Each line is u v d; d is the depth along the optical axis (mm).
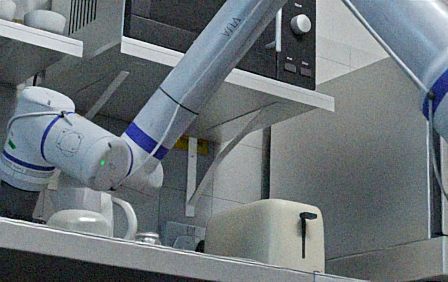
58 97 1982
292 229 2223
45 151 1921
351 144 2522
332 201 2536
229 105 2465
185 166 2669
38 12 2214
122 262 1735
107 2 2273
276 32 2344
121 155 1904
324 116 2621
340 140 2556
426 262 2254
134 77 2312
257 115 2482
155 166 2024
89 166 1859
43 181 1984
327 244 2520
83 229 2107
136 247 1757
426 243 2265
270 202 2236
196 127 2626
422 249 2271
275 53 2383
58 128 1908
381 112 2459
